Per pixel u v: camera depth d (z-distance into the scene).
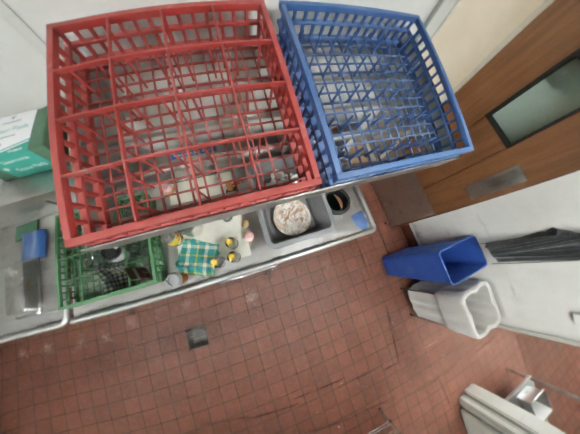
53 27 0.264
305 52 0.491
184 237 0.914
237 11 0.396
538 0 0.675
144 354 1.424
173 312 1.555
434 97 0.497
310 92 0.361
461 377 1.712
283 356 1.577
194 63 0.400
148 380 1.371
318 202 0.950
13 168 0.363
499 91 0.874
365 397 1.557
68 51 0.303
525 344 1.921
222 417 1.371
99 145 0.362
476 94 0.990
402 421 1.525
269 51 0.391
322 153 0.390
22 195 0.388
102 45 0.332
